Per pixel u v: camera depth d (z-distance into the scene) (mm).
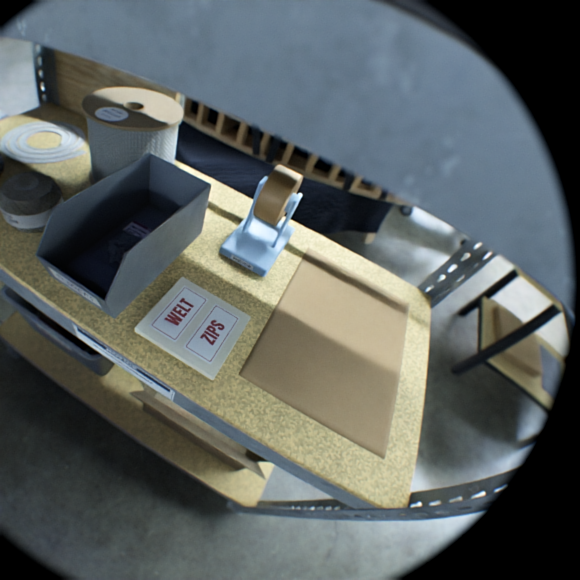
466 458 1425
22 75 3002
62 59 731
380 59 95
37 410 1156
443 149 104
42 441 1092
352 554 1065
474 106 90
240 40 112
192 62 127
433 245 2633
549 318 1229
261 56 113
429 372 1732
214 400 426
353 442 430
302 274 625
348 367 509
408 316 622
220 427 455
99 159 584
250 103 128
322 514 546
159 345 451
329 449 417
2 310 1374
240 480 1012
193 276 556
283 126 128
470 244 565
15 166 634
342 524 1138
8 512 903
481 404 1666
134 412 1075
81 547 906
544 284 112
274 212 521
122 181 525
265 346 499
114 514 1003
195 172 767
